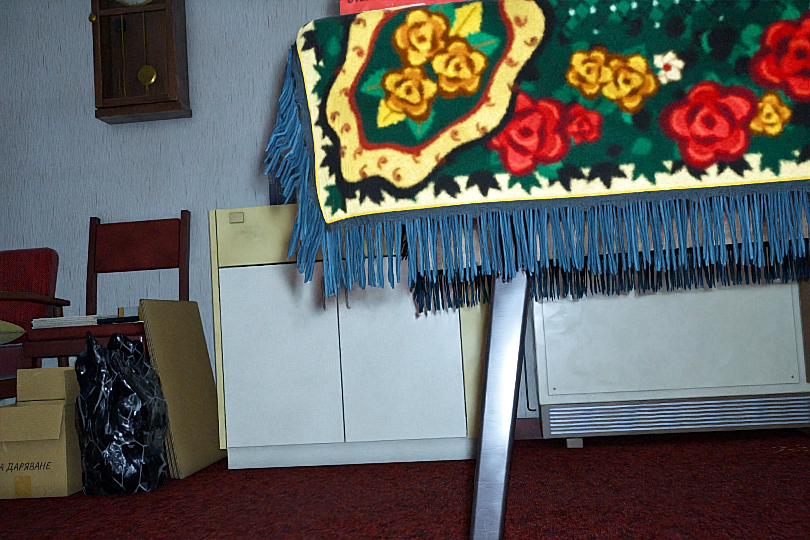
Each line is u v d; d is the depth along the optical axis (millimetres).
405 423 2460
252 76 3009
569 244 846
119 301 3020
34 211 3076
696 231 826
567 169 849
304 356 2505
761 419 2521
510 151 860
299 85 887
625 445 2569
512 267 847
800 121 815
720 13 832
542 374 2607
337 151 902
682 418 2548
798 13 820
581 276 1645
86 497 2252
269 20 3013
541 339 2613
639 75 843
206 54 3033
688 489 1911
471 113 869
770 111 820
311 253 867
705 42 834
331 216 901
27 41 3116
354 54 888
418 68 878
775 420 2528
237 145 3001
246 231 2546
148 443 2297
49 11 3112
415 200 869
